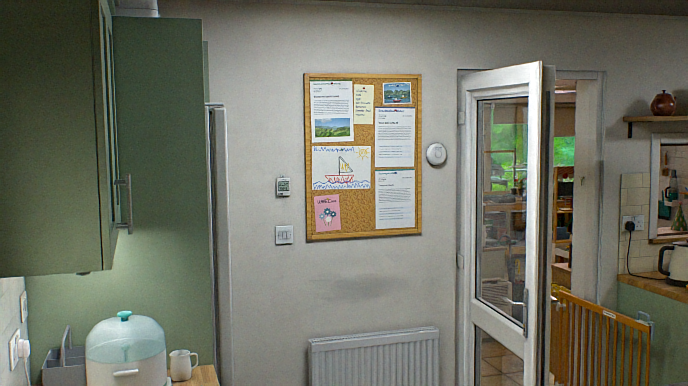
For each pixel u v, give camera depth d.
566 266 4.511
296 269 3.323
